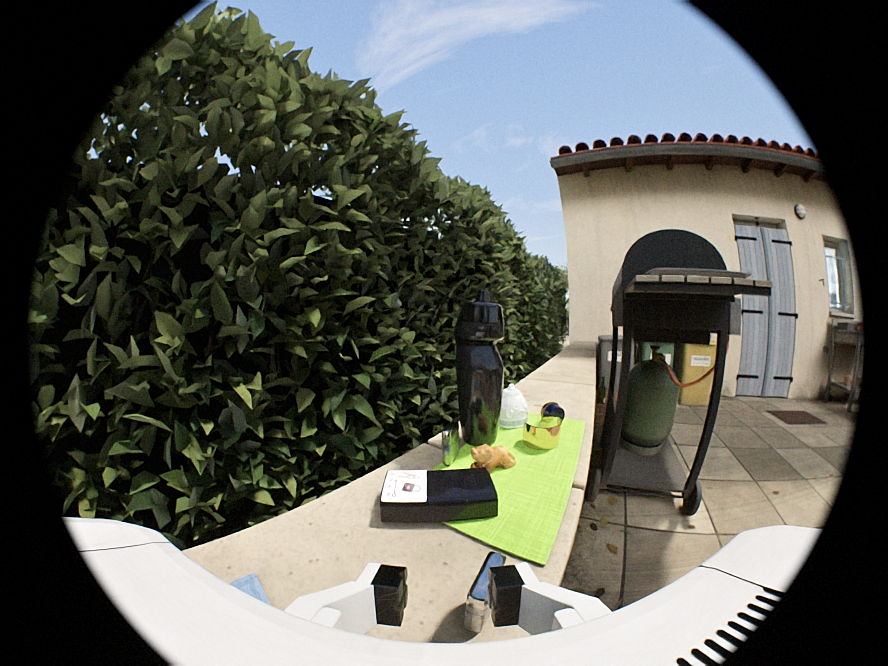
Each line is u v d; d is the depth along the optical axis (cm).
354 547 15.7
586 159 181.0
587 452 30.0
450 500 19.5
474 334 32.1
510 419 40.7
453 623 9.2
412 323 70.0
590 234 231.1
